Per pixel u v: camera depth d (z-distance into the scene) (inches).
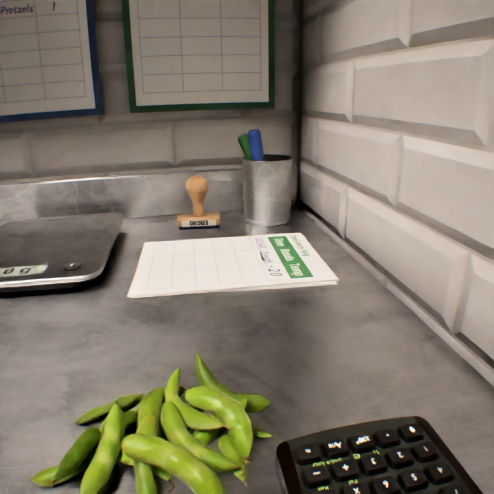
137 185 24.03
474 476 7.25
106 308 14.09
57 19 19.69
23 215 23.29
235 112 24.24
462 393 9.58
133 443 7.22
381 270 16.40
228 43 21.86
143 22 20.62
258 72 22.76
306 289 15.31
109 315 13.63
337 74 18.62
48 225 20.80
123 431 8.01
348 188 19.04
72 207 23.73
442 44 11.16
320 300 14.47
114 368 10.89
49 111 21.32
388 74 14.13
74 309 14.02
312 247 19.10
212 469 7.49
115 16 21.03
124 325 13.02
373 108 15.58
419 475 6.39
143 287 15.34
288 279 15.84
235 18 21.43
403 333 12.29
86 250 17.20
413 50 12.65
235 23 21.53
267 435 8.46
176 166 24.86
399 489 6.20
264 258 17.90
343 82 18.06
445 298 12.08
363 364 10.92
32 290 14.99
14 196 22.79
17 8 19.06
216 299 14.68
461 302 11.52
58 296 14.96
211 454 7.64
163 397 9.33
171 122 23.83
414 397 9.57
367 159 16.55
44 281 14.46
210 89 22.61
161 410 8.57
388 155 14.83
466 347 11.39
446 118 11.26
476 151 10.35
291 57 23.60
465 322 11.19
